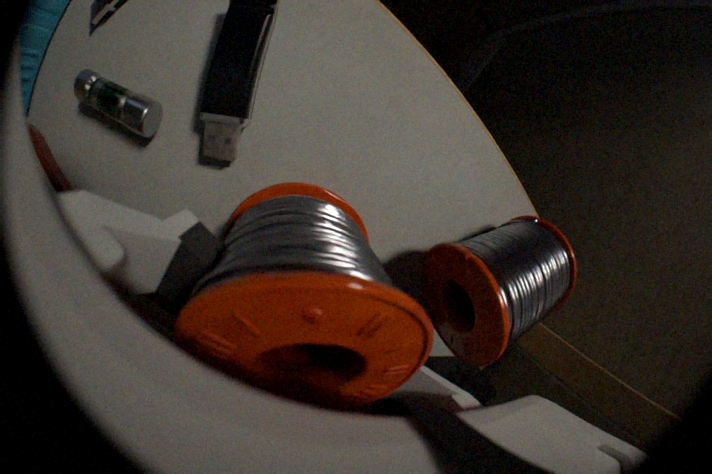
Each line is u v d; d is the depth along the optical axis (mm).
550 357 146
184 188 62
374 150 87
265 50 63
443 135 97
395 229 97
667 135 161
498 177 115
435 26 841
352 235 59
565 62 452
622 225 186
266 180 74
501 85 632
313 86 74
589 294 176
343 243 51
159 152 56
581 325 158
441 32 856
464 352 73
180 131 58
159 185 57
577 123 341
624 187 208
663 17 179
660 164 163
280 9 63
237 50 54
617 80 289
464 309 93
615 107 276
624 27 305
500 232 95
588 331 145
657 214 143
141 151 52
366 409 69
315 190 78
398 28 80
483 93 685
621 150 236
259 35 56
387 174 90
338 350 50
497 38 845
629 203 191
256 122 69
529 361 175
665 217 130
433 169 98
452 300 94
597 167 265
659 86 191
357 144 84
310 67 72
